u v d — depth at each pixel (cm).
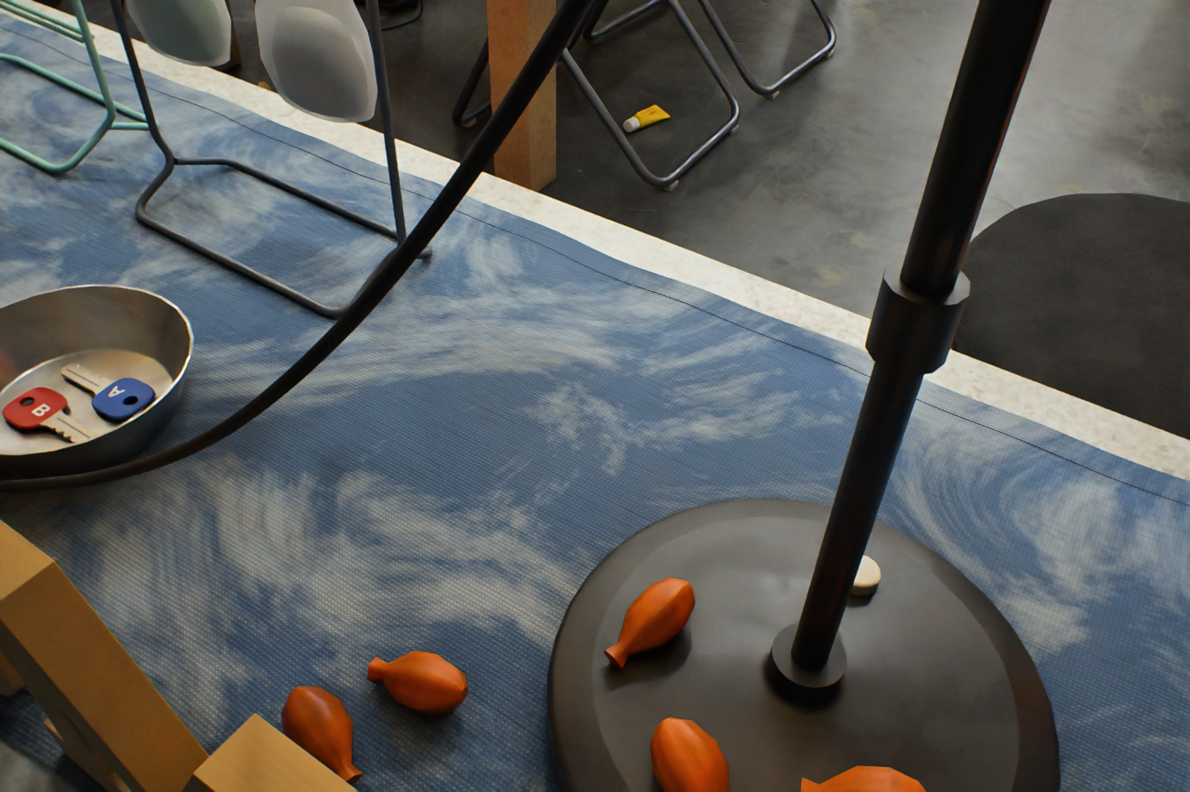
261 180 59.7
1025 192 179.6
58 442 43.6
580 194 175.8
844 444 45.0
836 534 27.7
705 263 54.8
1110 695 36.2
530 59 19.4
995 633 35.1
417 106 197.4
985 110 18.7
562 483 42.9
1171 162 188.5
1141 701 36.0
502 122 20.5
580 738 32.0
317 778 22.1
